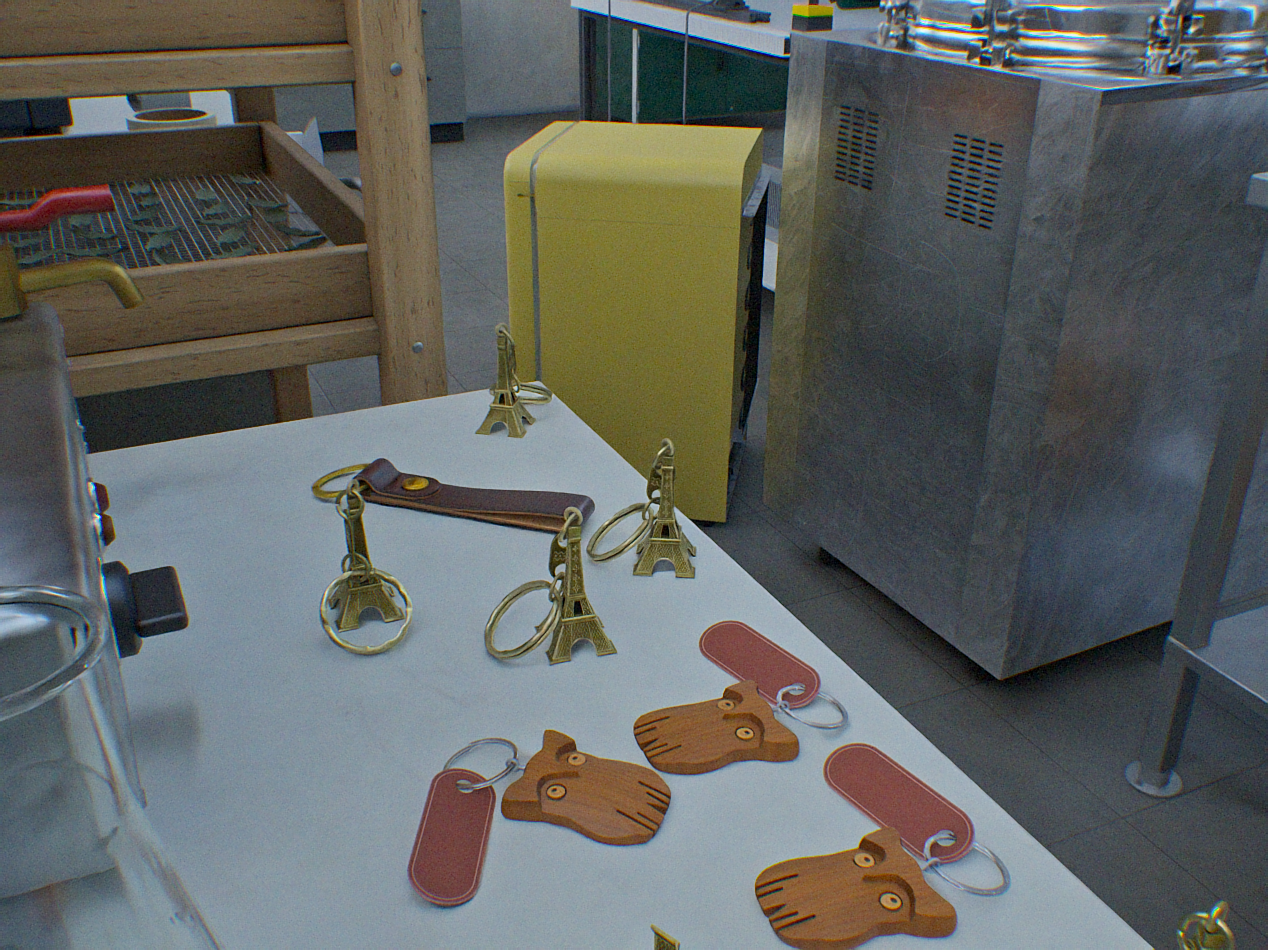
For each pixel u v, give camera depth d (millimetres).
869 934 323
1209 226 1598
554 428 629
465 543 519
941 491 1818
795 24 2738
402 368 707
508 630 459
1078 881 346
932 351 1772
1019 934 328
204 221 894
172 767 388
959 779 385
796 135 1963
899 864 337
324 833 361
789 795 377
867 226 1848
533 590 456
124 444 1407
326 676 432
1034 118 1513
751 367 2439
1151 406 1694
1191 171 1540
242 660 441
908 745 400
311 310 707
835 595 2185
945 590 1857
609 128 2398
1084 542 1748
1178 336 1660
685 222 2152
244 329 695
